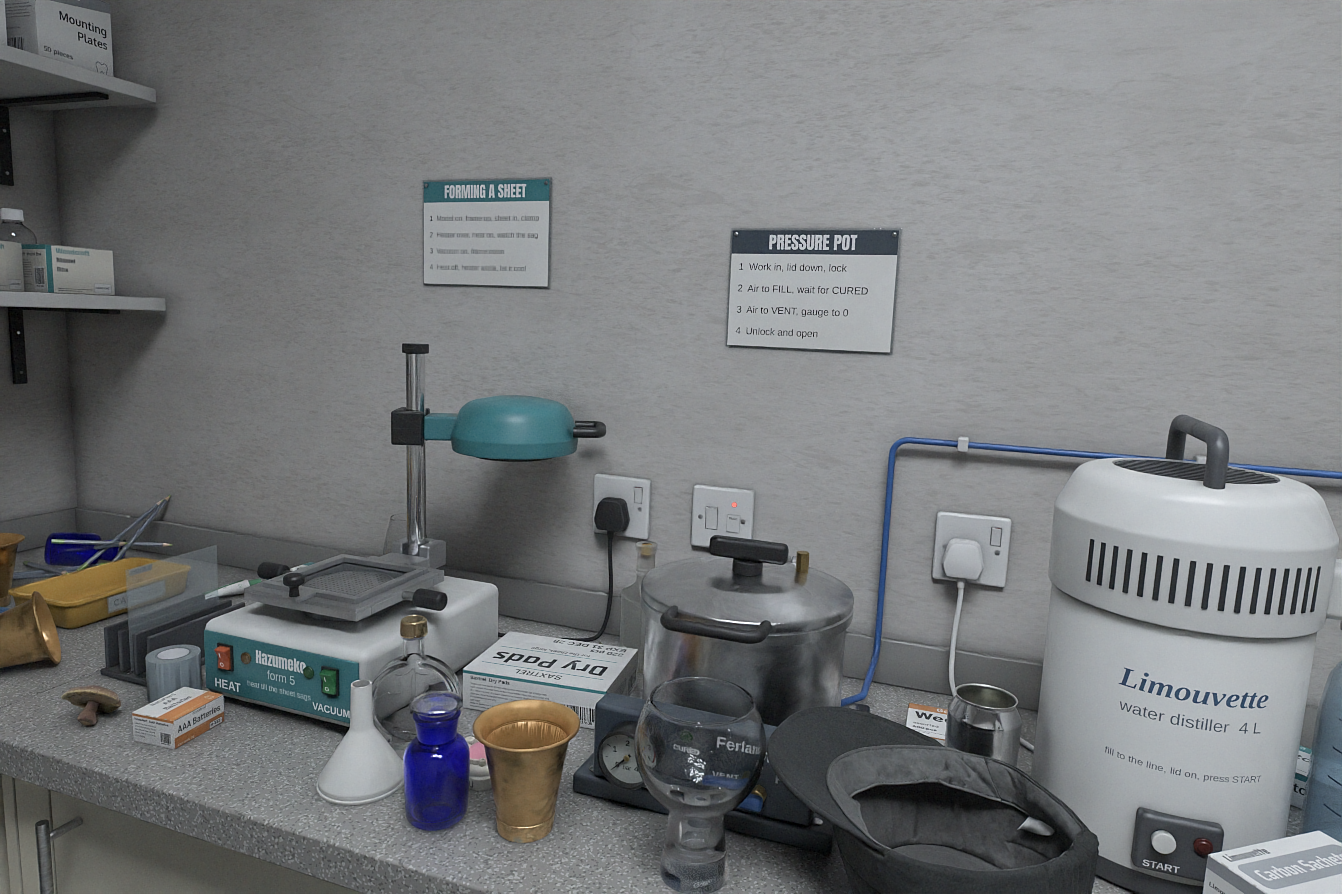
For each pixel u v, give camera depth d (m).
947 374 1.020
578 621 1.227
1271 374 0.904
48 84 1.288
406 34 1.225
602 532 1.202
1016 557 1.017
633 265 1.145
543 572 1.253
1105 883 0.703
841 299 1.050
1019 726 0.773
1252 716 0.650
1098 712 0.700
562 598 1.232
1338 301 0.876
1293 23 0.862
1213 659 0.647
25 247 1.319
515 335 1.221
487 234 1.214
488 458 1.067
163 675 0.945
